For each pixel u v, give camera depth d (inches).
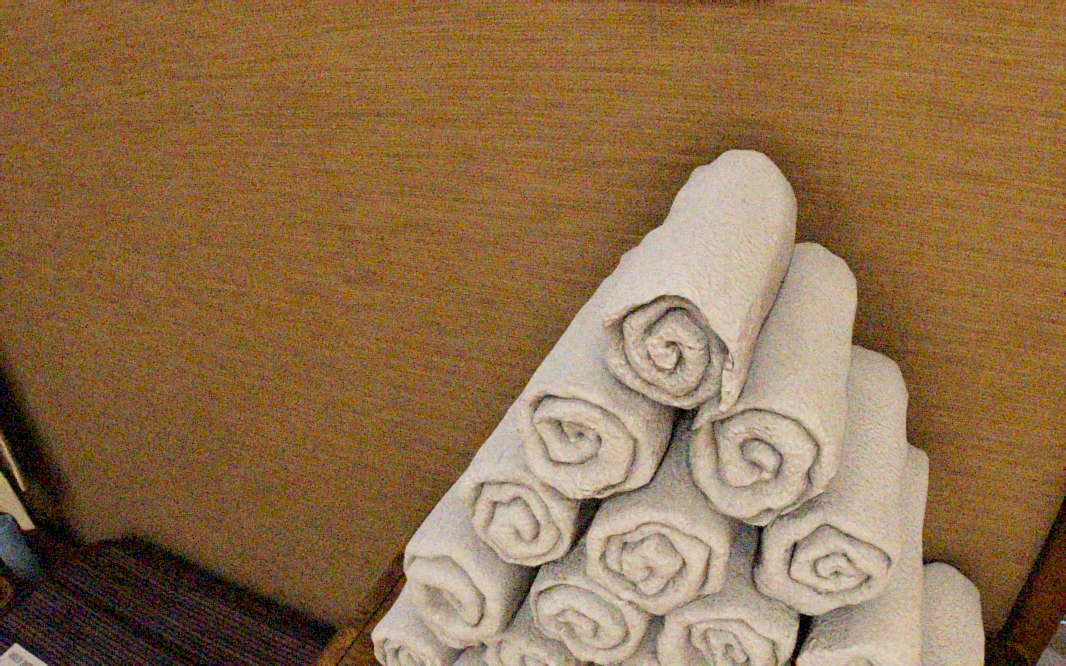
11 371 33.34
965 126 11.74
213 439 26.98
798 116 12.94
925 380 14.41
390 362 20.55
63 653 28.67
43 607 30.94
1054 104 10.89
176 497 31.21
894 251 13.41
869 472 10.99
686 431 12.03
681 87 13.57
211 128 18.96
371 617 18.62
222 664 28.55
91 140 21.44
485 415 20.06
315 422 23.49
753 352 9.68
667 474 11.18
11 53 21.12
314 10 15.84
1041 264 12.27
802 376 9.93
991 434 14.32
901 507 13.07
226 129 18.75
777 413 9.76
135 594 31.77
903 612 11.11
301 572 29.44
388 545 25.42
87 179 22.52
